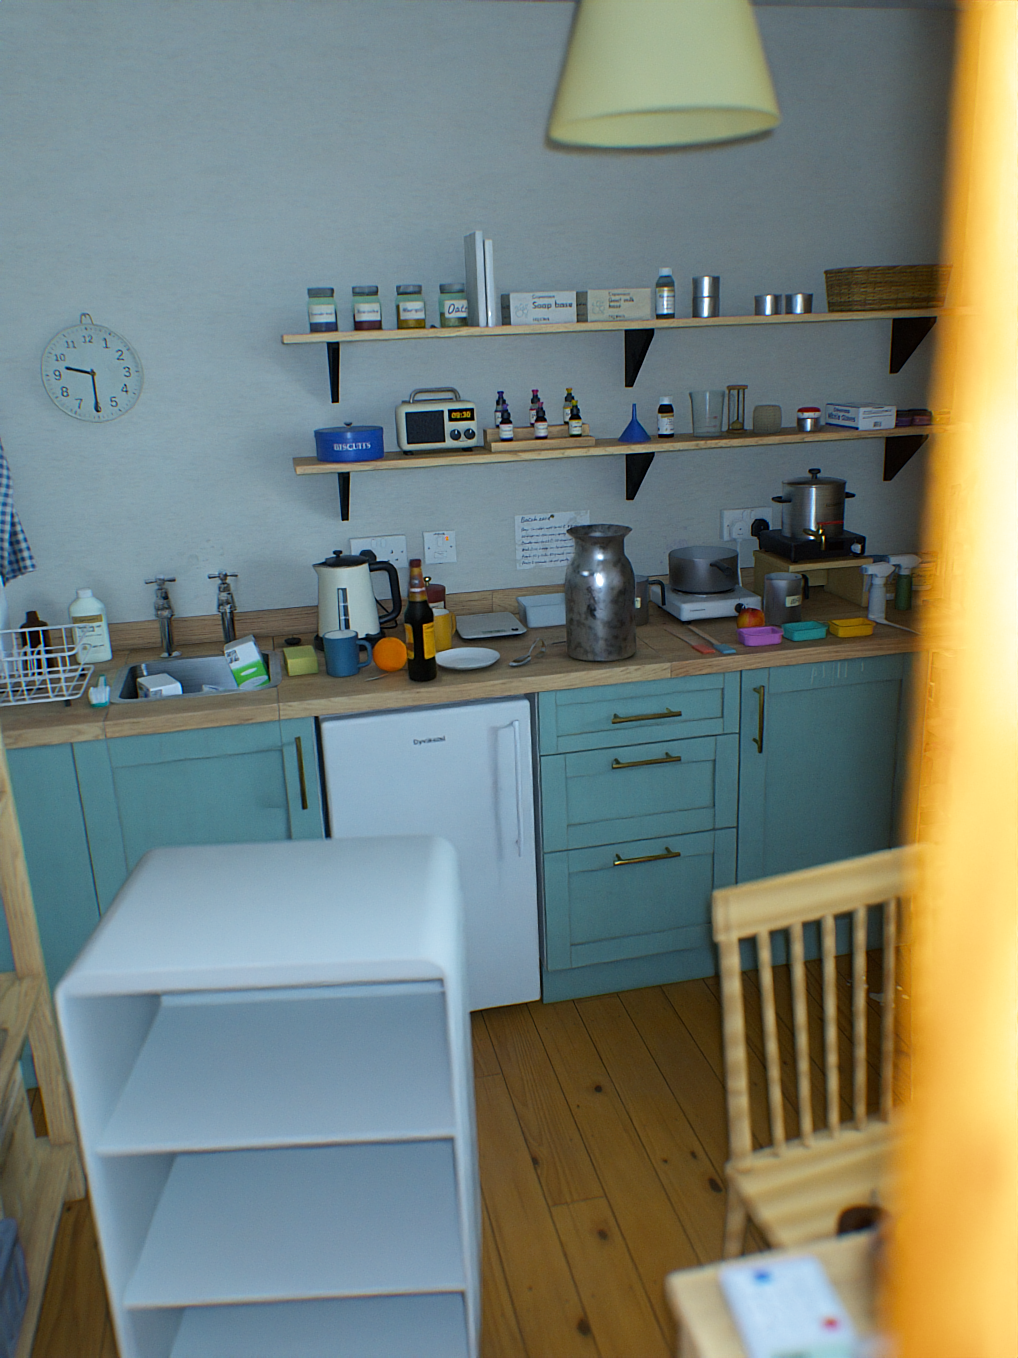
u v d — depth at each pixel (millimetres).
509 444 2827
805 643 2730
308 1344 1877
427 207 2792
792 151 2952
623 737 2671
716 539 3212
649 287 2969
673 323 2783
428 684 2532
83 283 2671
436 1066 1721
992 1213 312
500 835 2677
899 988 2894
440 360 2903
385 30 2662
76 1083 1521
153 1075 1726
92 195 2623
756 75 1381
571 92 1409
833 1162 1687
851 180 3008
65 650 2682
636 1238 2142
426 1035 1797
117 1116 1638
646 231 2927
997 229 285
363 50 2663
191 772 2470
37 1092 2628
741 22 1370
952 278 3149
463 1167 1581
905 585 2970
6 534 2718
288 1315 1934
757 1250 2103
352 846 1802
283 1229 1780
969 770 320
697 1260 2086
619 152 2857
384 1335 1888
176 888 1688
